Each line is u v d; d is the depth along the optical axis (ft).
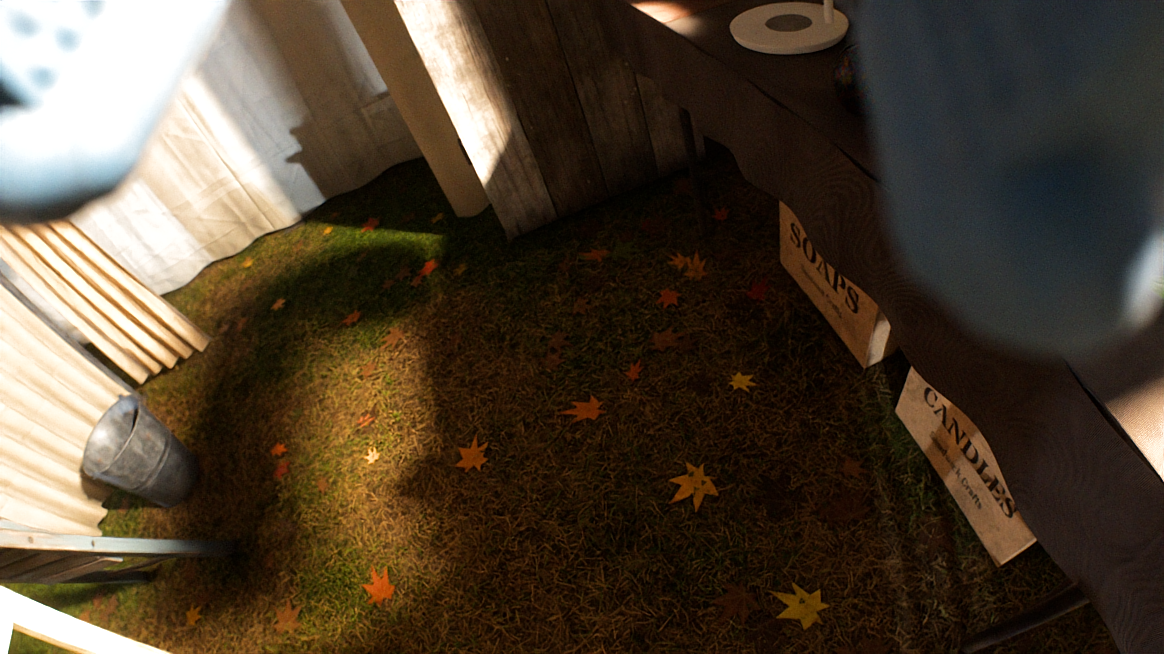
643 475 3.636
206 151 6.576
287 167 7.108
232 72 5.988
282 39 5.927
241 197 7.194
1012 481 1.311
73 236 4.647
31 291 6.933
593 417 4.055
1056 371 1.066
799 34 2.310
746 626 2.795
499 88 4.554
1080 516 1.051
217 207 7.209
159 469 4.503
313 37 6.021
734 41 2.541
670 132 5.260
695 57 2.679
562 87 4.684
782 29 2.384
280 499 4.431
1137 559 0.847
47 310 7.255
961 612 2.363
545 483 3.828
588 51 4.498
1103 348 1.003
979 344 1.371
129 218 6.801
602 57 4.565
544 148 5.073
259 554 4.117
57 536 2.511
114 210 6.642
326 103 6.671
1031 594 2.228
